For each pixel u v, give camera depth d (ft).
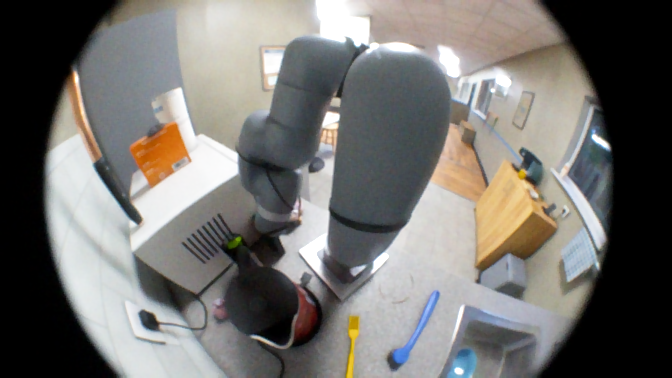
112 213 0.678
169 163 1.045
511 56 3.971
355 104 0.283
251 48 4.085
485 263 3.511
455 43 7.305
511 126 5.142
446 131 0.277
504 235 2.911
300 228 1.808
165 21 0.648
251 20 3.357
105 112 0.598
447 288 1.197
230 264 1.396
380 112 0.263
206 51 2.967
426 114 0.244
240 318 0.532
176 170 1.130
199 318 0.898
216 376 0.468
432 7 3.613
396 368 0.699
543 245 1.821
